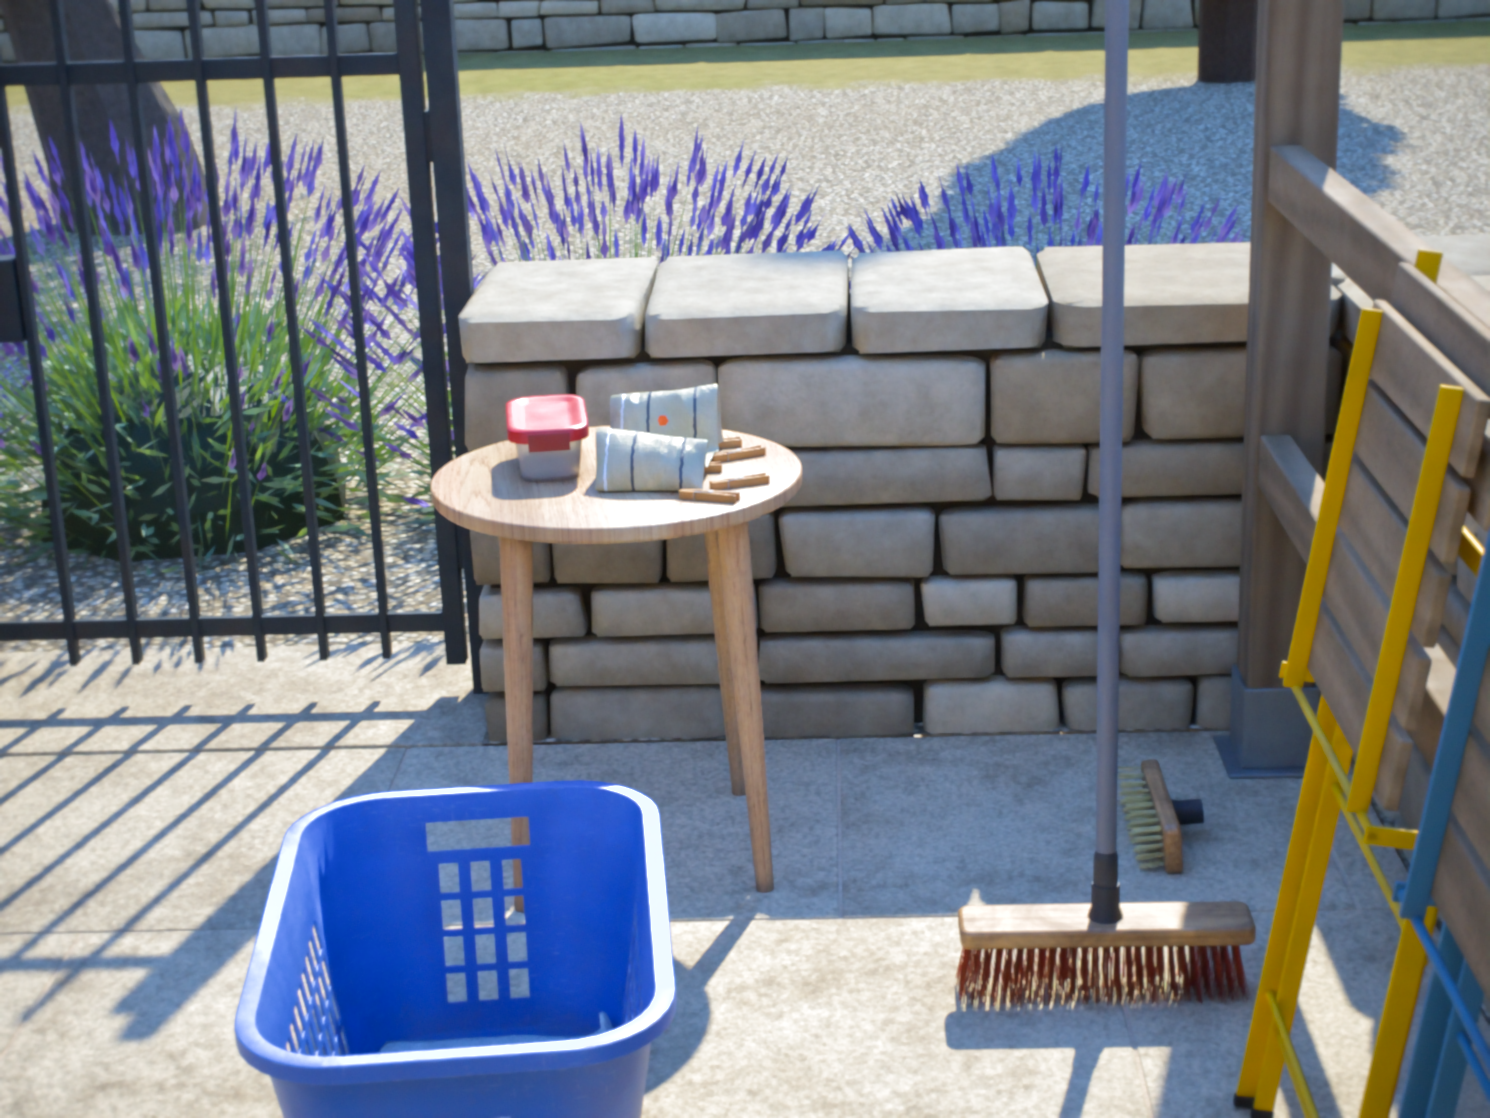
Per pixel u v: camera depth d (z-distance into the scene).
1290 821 3.046
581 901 2.572
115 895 2.960
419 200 3.336
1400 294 2.120
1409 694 1.869
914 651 3.319
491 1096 2.059
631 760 3.310
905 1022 2.590
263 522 4.291
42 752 3.404
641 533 2.675
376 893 2.554
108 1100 2.495
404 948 2.572
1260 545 3.102
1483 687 1.693
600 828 2.554
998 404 3.206
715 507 2.729
